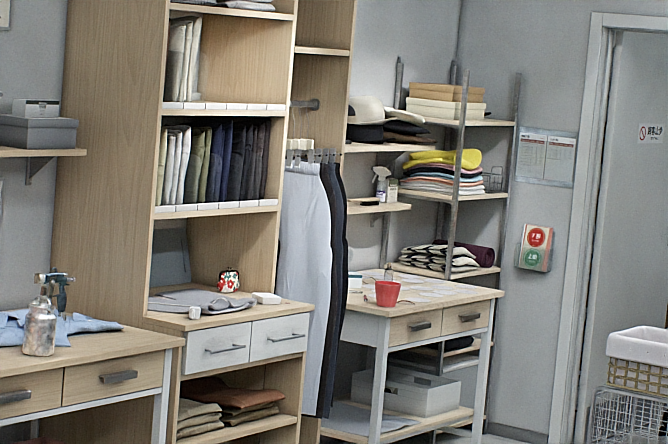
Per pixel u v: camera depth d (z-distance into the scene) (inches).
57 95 233.68
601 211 316.43
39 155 220.33
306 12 266.53
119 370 212.20
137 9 225.94
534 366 320.24
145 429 228.49
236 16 254.30
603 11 309.02
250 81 253.39
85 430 234.63
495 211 323.41
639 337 233.28
